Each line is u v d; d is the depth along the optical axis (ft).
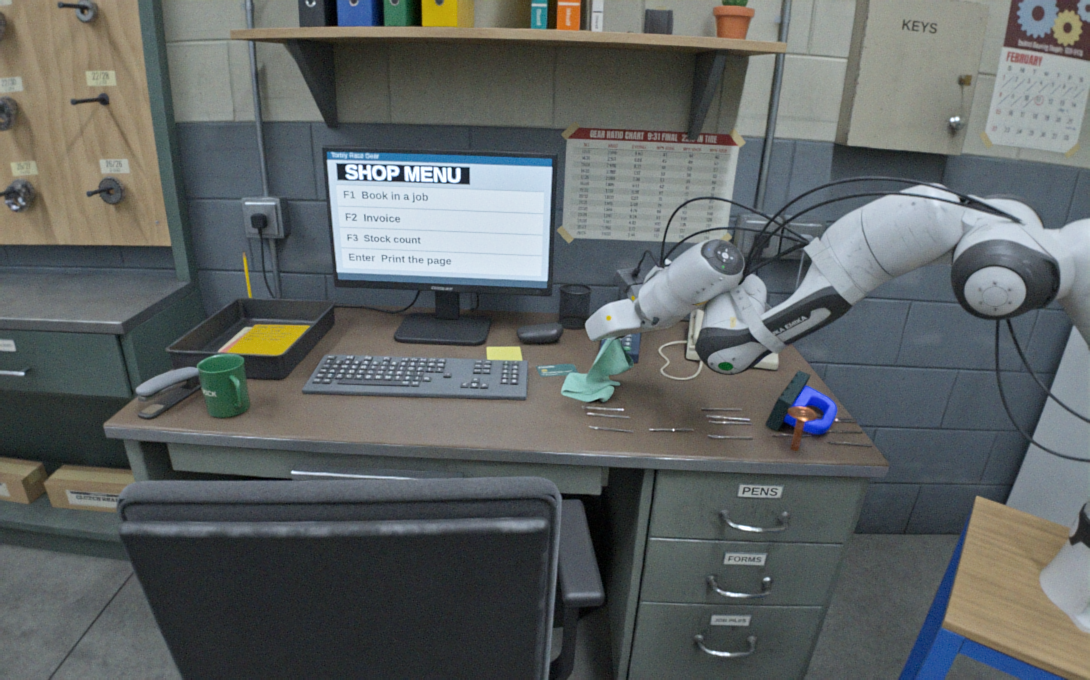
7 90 4.925
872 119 4.779
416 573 1.961
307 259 5.688
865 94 4.707
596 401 4.088
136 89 4.921
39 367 4.847
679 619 4.081
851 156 5.145
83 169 5.199
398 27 4.094
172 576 1.897
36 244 5.712
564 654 3.435
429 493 1.944
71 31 4.733
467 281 4.901
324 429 3.661
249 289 5.172
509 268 4.846
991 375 5.885
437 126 5.187
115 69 4.857
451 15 4.058
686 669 4.271
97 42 4.770
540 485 1.989
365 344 4.819
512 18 4.837
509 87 5.045
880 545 6.510
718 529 3.775
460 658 2.183
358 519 1.948
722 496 3.678
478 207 4.668
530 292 4.921
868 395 6.021
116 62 4.834
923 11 4.437
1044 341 5.720
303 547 1.874
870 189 5.245
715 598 3.998
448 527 1.894
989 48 4.731
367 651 2.129
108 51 4.799
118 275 5.720
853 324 5.737
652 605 4.039
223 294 5.854
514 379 4.207
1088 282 2.272
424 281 4.915
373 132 5.223
